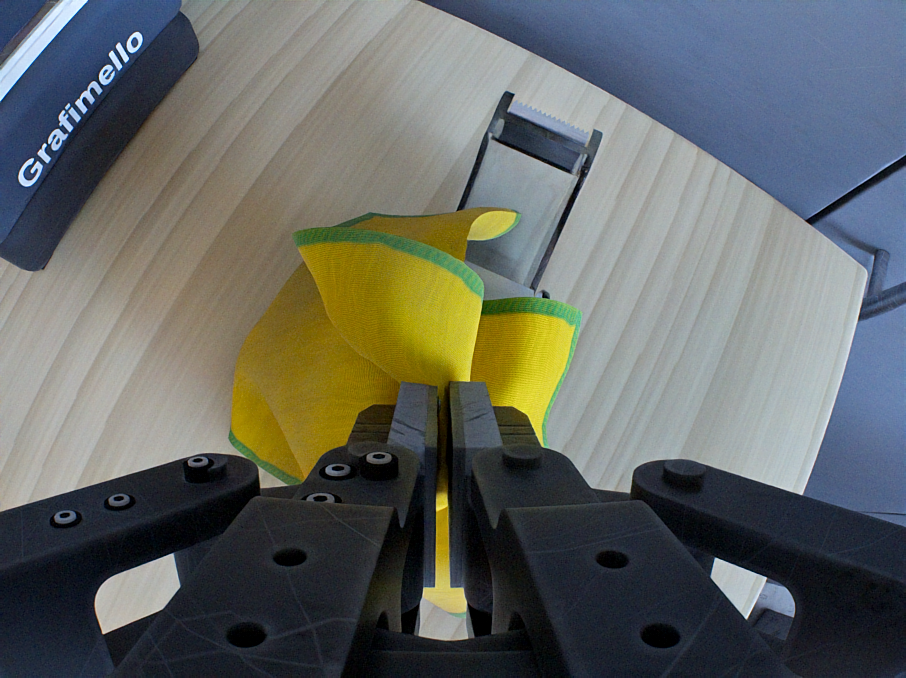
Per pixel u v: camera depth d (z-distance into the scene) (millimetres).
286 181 211
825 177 267
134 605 176
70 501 52
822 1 182
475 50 230
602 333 209
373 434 92
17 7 122
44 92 145
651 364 209
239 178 210
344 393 120
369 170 214
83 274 197
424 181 215
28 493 179
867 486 609
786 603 771
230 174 210
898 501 592
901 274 288
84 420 187
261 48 222
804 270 223
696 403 207
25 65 137
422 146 218
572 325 132
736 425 207
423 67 226
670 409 206
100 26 152
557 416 202
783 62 222
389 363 107
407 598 68
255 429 190
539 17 283
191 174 209
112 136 191
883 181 242
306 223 208
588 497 60
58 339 192
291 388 145
